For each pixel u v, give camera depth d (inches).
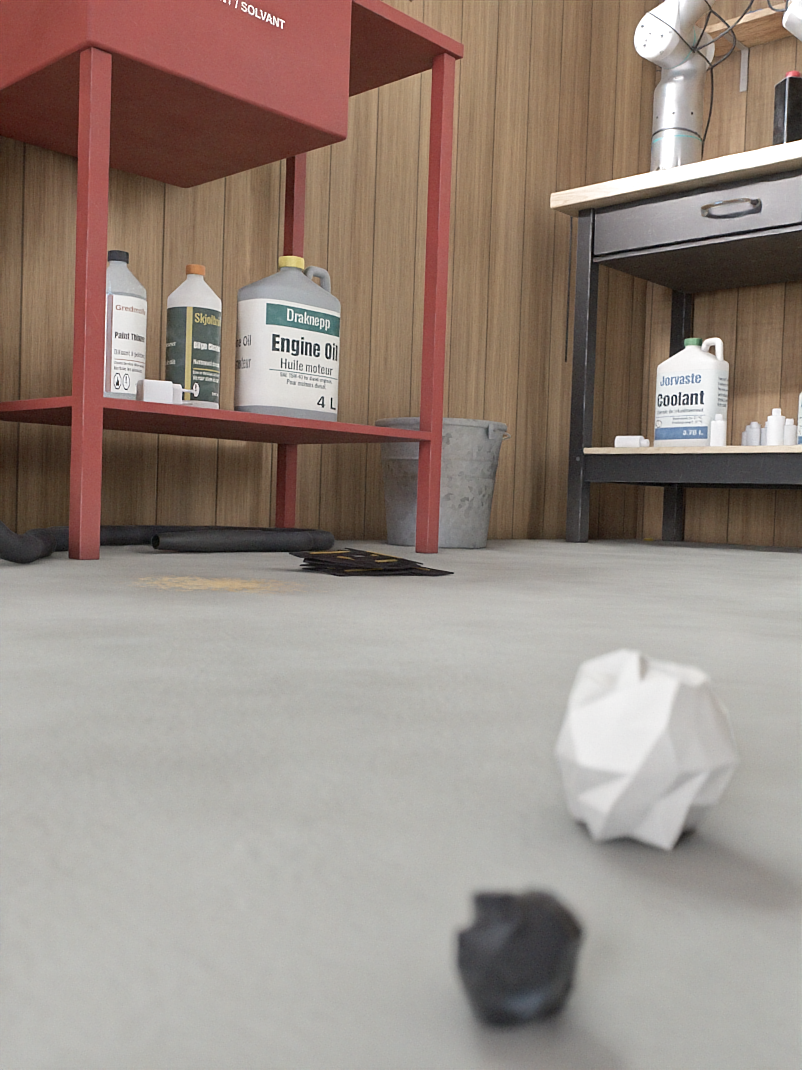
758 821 12.12
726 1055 6.87
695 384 103.44
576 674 22.37
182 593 37.62
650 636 29.56
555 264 114.26
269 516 86.85
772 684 21.93
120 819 11.39
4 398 69.88
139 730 15.69
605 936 8.71
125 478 76.83
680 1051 6.90
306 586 42.43
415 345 98.69
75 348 54.15
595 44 117.77
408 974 7.89
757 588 50.08
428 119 98.50
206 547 64.35
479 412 106.03
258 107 60.62
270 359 68.70
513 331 109.44
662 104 105.03
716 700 11.62
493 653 25.10
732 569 66.24
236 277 83.23
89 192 53.31
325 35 63.74
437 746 15.31
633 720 10.83
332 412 72.68
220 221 81.86
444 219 72.97
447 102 72.61
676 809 10.95
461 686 20.41
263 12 60.25
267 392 68.73
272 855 10.41
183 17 56.39
